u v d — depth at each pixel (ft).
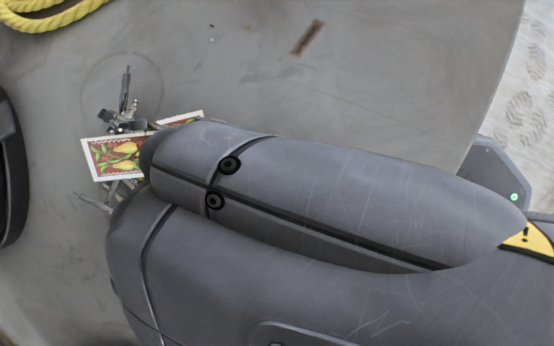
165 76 0.559
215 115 0.563
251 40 0.523
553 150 3.059
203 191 0.174
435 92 0.499
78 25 0.560
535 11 2.674
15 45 0.596
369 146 0.537
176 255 0.174
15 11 0.553
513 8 0.430
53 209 0.672
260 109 0.549
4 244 0.660
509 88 3.008
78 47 0.571
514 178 2.469
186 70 0.551
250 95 0.546
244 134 0.188
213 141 0.181
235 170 0.167
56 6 0.556
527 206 2.506
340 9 0.489
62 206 0.664
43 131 0.629
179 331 0.190
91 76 0.581
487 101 0.486
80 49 0.571
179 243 0.177
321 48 0.511
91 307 0.730
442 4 0.457
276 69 0.530
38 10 0.565
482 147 2.464
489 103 0.488
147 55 0.555
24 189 0.649
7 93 0.628
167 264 0.175
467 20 0.456
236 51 0.532
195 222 0.181
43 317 0.799
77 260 0.695
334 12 0.492
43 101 0.613
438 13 0.463
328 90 0.526
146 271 0.184
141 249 0.184
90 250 0.678
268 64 0.530
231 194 0.167
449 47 0.476
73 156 0.628
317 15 0.497
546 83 2.895
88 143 0.429
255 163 0.168
